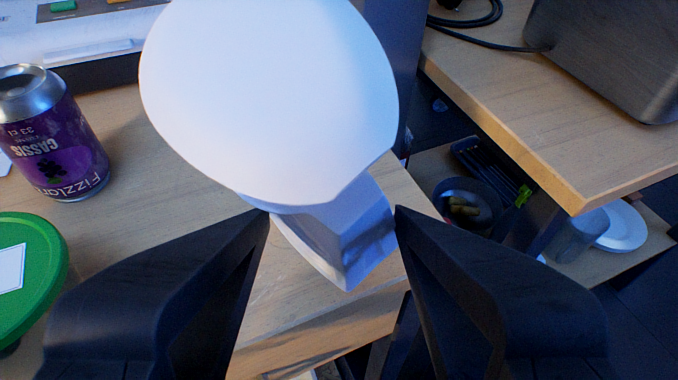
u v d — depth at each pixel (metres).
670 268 1.377
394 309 0.387
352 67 0.058
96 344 0.068
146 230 0.354
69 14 0.449
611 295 1.304
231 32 0.059
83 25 0.435
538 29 0.537
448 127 1.846
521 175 0.509
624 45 0.441
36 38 0.417
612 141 0.450
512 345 0.070
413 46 0.519
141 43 0.457
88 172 0.356
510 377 0.068
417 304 0.122
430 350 0.112
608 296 1.301
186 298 0.080
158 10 0.462
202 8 0.061
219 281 0.098
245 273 0.121
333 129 0.056
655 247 1.074
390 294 0.342
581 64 0.495
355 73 0.058
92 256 0.335
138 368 0.068
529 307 0.072
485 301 0.077
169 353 0.102
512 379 0.067
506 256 0.093
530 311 0.071
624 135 0.457
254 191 0.059
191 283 0.081
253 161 0.056
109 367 0.068
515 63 0.553
